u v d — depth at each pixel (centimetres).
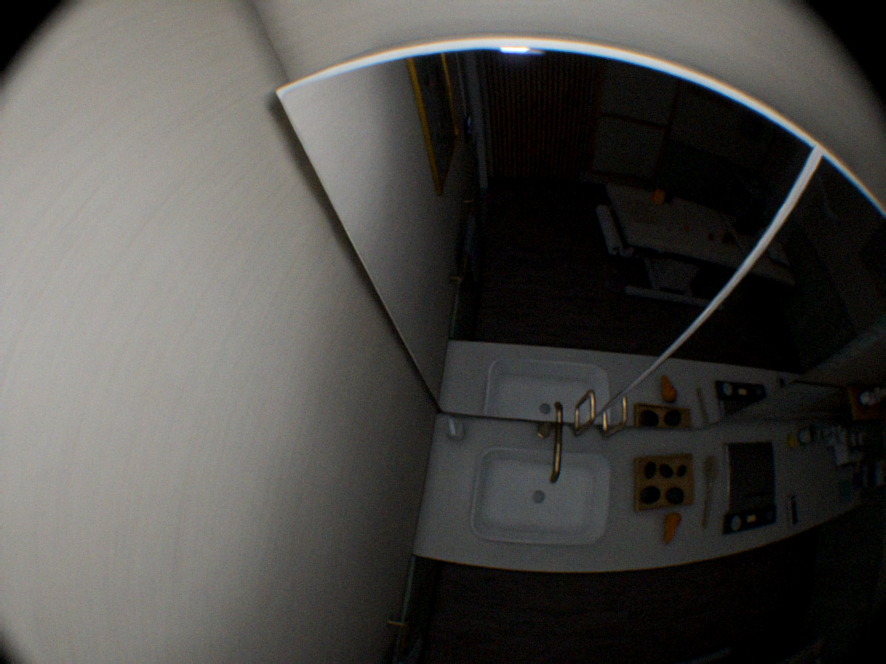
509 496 90.1
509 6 11.1
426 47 8.0
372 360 50.7
